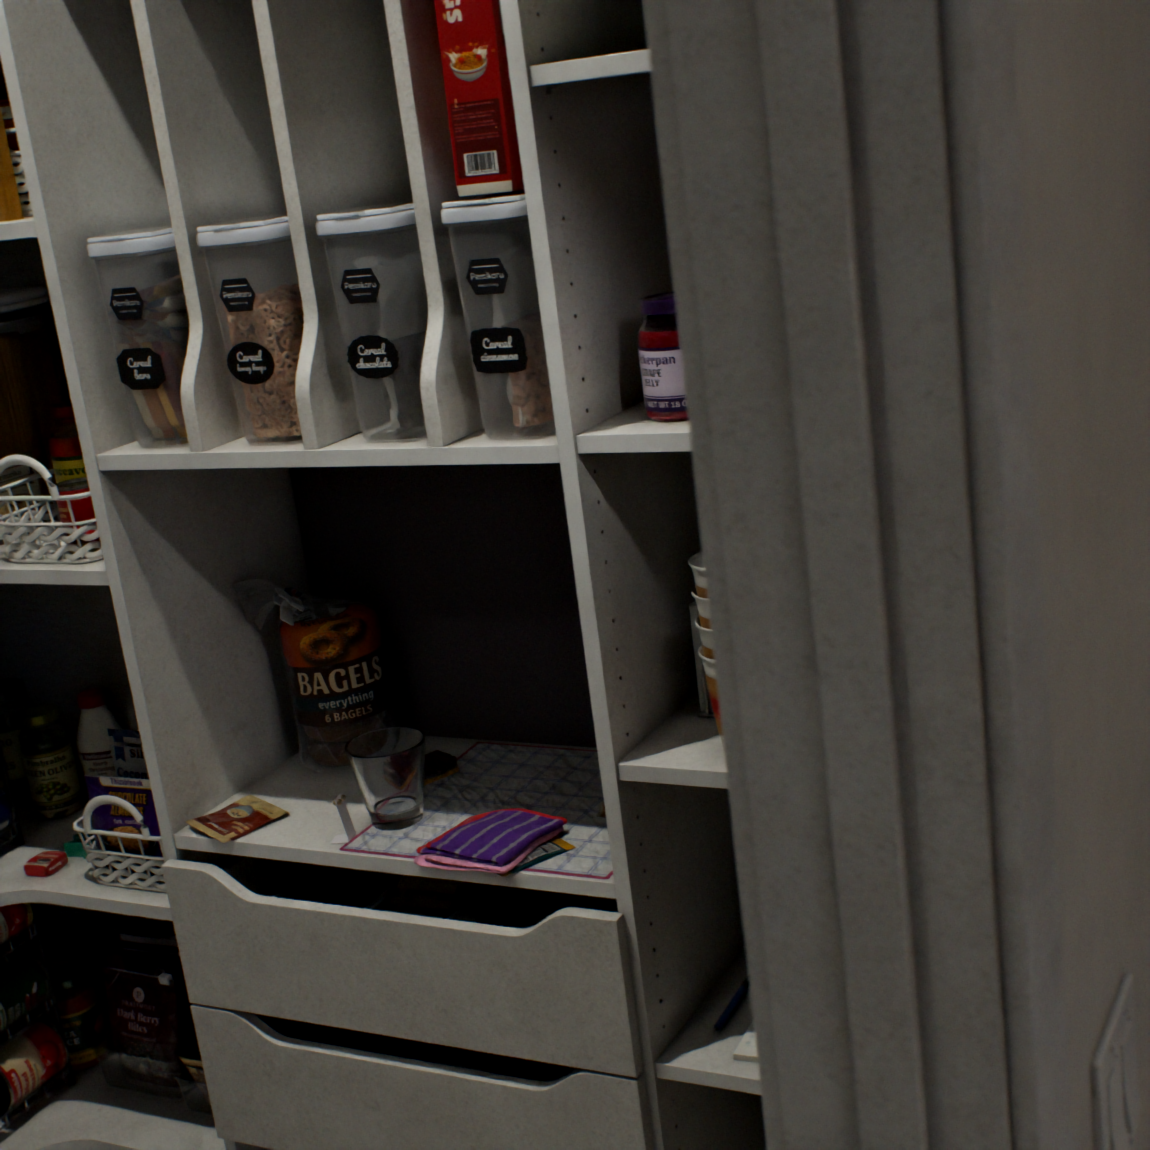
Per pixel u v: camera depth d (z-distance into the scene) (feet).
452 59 5.586
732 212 2.561
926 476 2.547
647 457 6.125
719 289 2.607
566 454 5.652
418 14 5.697
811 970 2.895
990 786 2.675
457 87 5.603
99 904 7.364
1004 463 2.534
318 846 6.725
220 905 6.916
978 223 2.426
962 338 2.486
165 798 6.982
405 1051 7.334
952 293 2.451
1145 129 3.819
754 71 2.483
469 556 7.373
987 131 2.418
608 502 5.857
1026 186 2.837
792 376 2.557
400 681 7.745
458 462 5.860
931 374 2.498
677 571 6.370
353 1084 6.876
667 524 6.285
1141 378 3.823
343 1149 7.014
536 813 6.597
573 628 7.242
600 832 6.513
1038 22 2.894
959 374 2.491
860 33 2.399
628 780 5.941
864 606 2.614
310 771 7.516
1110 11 3.444
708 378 2.659
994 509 2.539
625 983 6.116
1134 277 3.727
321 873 7.725
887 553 2.611
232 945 6.953
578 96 5.617
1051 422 3.029
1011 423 2.568
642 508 6.095
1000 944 2.748
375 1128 6.894
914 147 2.412
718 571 2.777
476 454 5.818
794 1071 2.972
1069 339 3.151
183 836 7.002
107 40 6.621
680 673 6.408
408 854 6.539
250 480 7.433
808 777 2.788
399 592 7.599
